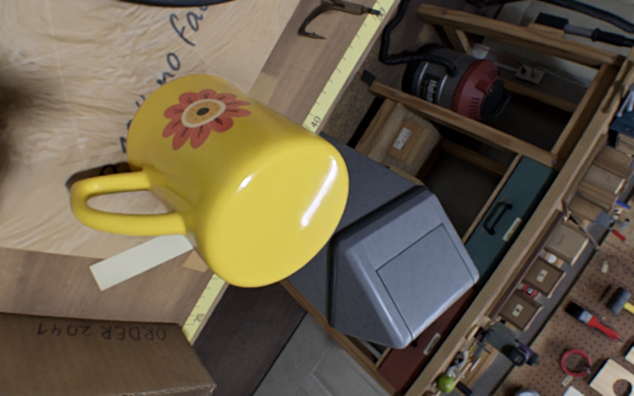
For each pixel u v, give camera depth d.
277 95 0.263
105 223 0.165
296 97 0.275
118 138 0.205
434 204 1.020
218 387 2.050
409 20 1.589
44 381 0.182
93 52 0.175
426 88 1.643
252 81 0.243
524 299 1.166
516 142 1.229
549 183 1.135
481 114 1.565
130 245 0.244
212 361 1.888
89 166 0.201
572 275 1.531
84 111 0.186
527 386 1.504
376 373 1.319
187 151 0.168
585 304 1.456
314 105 0.290
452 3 1.723
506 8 1.994
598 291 1.439
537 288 1.151
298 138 0.160
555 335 1.493
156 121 0.191
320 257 0.984
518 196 1.181
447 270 0.975
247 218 0.157
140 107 0.202
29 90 0.164
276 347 2.249
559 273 1.125
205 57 0.215
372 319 0.903
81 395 0.190
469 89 1.507
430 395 1.216
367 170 1.124
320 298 1.092
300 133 0.164
